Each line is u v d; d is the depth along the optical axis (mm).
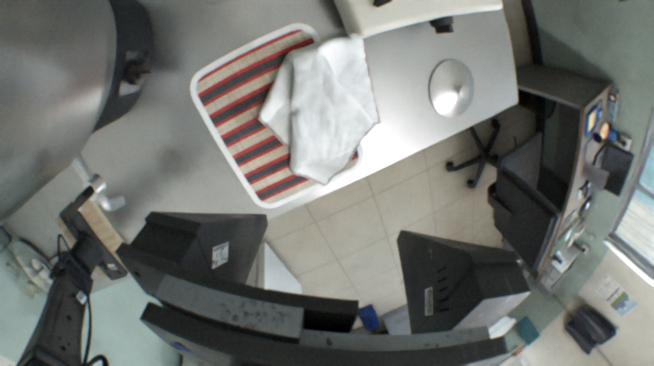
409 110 328
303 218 1454
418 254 120
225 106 274
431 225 1731
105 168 265
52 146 84
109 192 282
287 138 309
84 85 100
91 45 92
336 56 266
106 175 270
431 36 281
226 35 237
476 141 1350
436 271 95
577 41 737
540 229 729
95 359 85
